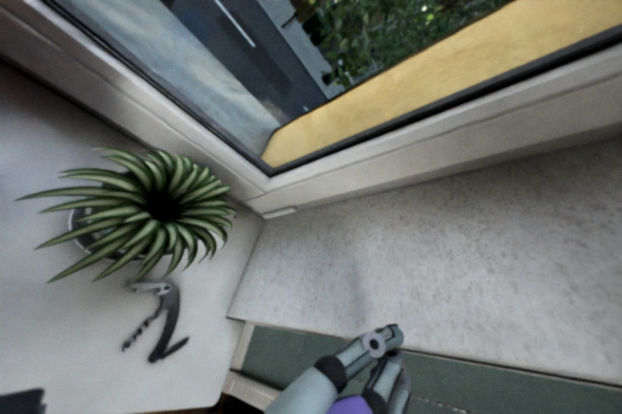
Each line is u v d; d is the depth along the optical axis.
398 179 0.334
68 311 0.257
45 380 0.233
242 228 0.471
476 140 0.233
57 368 0.241
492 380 0.594
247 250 0.468
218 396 0.357
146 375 0.296
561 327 0.173
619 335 0.156
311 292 0.329
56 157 0.280
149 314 0.314
